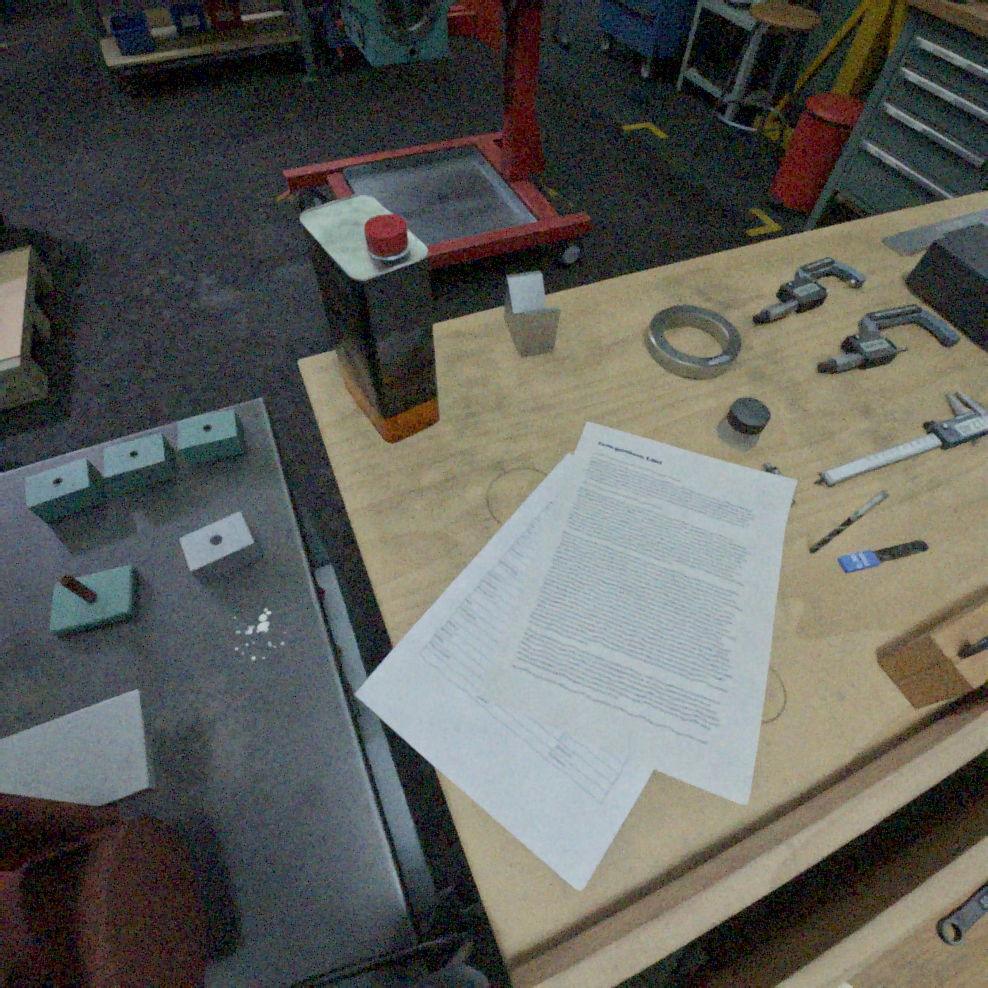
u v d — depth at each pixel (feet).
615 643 1.465
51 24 12.255
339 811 1.352
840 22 8.237
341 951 1.197
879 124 6.216
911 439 1.896
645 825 1.239
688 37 10.110
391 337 1.473
